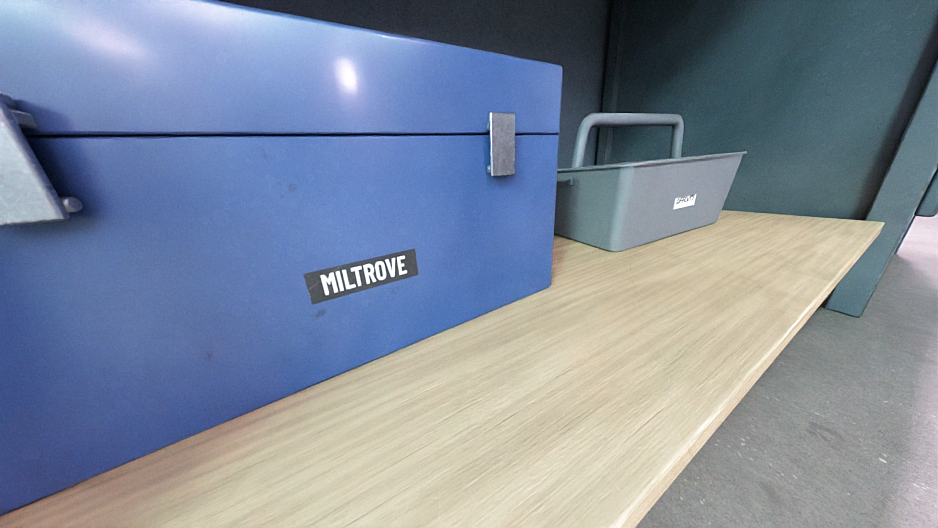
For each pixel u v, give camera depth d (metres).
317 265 0.157
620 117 0.429
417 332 0.207
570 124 0.847
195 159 0.119
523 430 0.132
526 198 0.233
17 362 0.106
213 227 0.128
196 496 0.116
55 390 0.114
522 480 0.110
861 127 0.421
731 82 0.564
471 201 0.203
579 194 0.417
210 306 0.135
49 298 0.107
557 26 0.729
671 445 0.118
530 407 0.144
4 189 0.089
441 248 0.199
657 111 0.721
